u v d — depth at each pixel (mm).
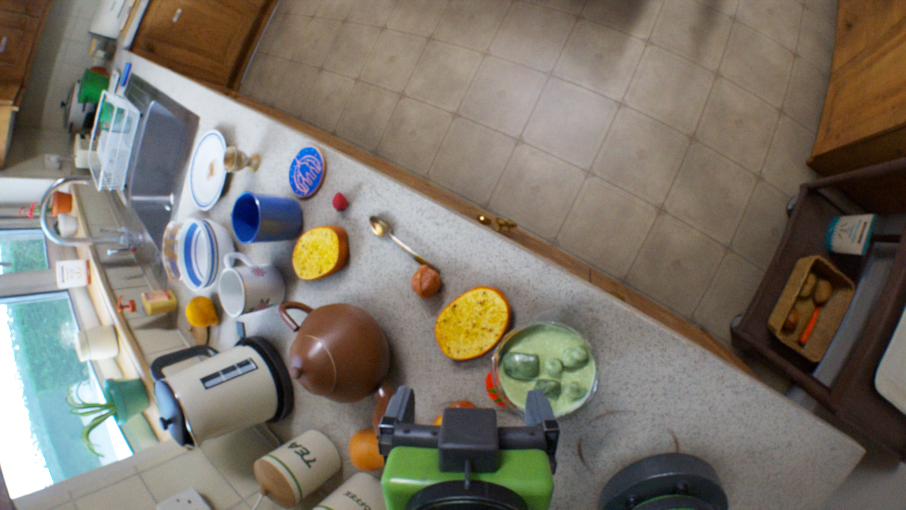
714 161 1058
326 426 554
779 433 301
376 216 483
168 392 394
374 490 493
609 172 1204
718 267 1072
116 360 645
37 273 624
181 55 1419
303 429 579
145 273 834
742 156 1015
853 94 611
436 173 1448
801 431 288
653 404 367
